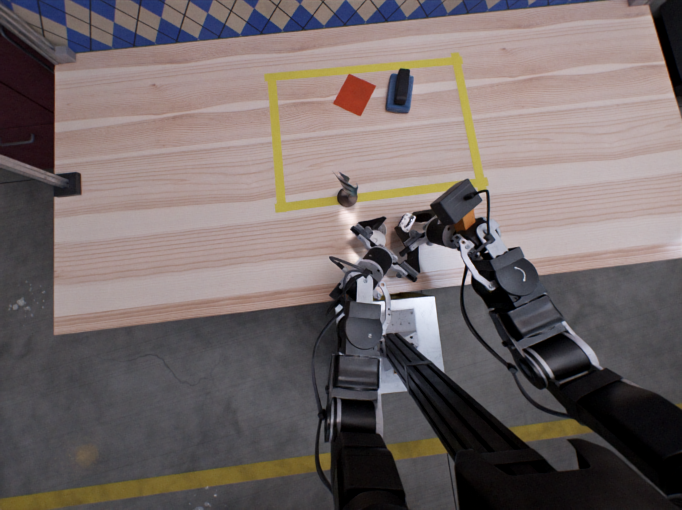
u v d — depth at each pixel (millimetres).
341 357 373
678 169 643
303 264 608
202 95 655
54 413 1255
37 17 574
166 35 647
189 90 656
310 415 1264
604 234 623
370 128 649
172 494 1218
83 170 630
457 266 611
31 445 1237
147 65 663
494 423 314
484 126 652
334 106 655
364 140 645
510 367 392
